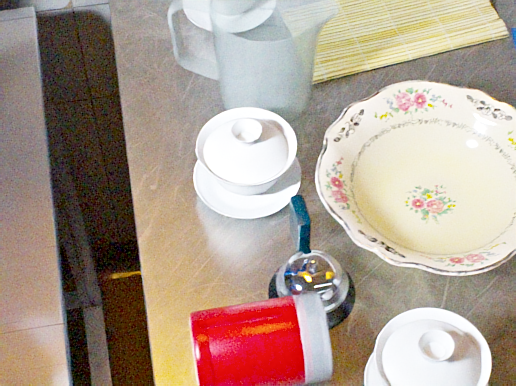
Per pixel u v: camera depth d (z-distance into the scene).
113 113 1.758
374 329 1.011
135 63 1.220
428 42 1.224
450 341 0.903
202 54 1.228
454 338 0.922
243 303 0.957
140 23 1.259
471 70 1.210
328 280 0.991
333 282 0.993
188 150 1.143
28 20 1.359
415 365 0.905
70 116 1.746
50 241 1.156
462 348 0.916
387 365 0.918
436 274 1.048
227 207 1.084
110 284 2.085
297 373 0.928
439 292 1.035
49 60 1.638
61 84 1.683
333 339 1.005
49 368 1.064
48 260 1.141
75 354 1.994
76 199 1.647
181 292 1.037
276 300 0.950
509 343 1.001
